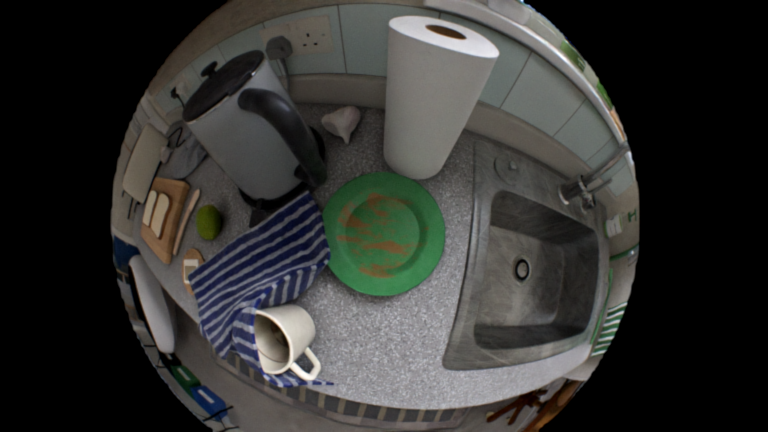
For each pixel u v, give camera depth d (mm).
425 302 272
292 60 273
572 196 277
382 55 252
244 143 172
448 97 152
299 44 231
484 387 222
